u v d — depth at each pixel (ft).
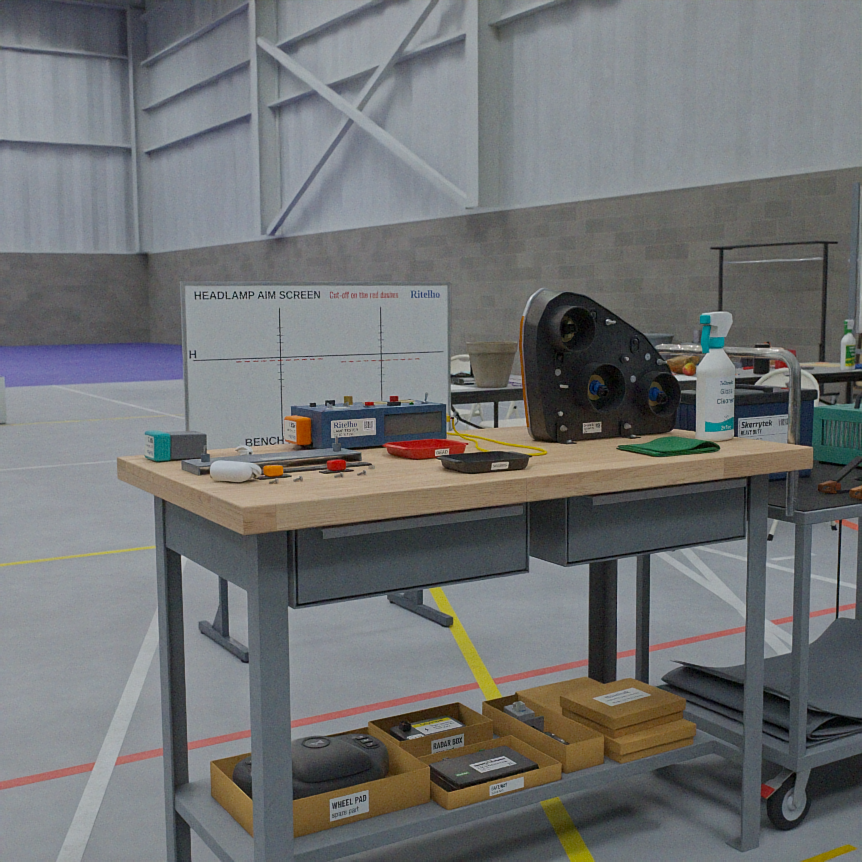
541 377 7.884
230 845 6.773
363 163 71.212
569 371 8.002
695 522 7.487
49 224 103.467
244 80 86.579
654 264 48.856
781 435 9.123
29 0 100.993
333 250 74.632
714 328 7.963
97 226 105.762
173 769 7.447
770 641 12.901
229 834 6.912
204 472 6.749
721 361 7.943
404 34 63.744
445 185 60.414
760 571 7.839
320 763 7.075
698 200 46.406
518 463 6.720
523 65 56.655
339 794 6.986
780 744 8.315
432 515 6.341
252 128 81.559
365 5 68.693
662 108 48.473
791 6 42.215
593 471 6.718
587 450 7.579
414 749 7.833
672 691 9.374
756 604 7.849
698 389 7.960
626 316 50.603
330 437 7.581
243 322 12.531
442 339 13.841
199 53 94.127
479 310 60.520
